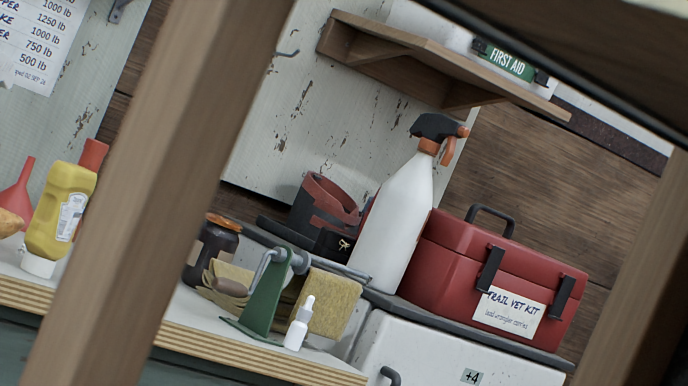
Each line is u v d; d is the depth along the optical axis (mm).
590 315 3652
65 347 708
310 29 2812
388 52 2792
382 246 2556
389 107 3000
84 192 1995
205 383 2204
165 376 2154
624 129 3486
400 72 2959
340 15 2805
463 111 3100
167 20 704
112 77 2589
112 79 2591
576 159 3425
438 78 3026
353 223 2838
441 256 2590
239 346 2190
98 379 712
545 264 2725
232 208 2879
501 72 2793
